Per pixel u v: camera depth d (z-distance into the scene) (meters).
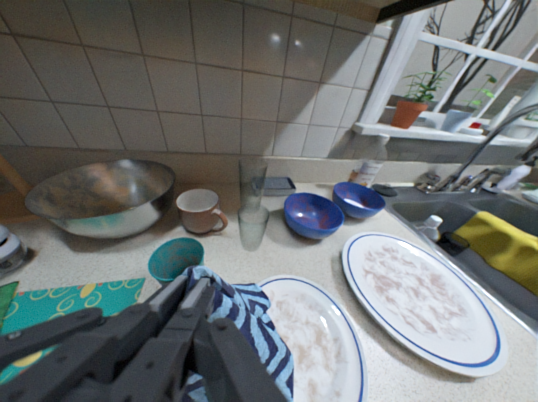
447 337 0.268
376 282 0.336
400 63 0.472
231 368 0.057
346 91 0.497
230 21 0.362
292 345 0.244
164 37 0.357
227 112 0.469
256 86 0.445
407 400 0.217
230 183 0.593
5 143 0.415
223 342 0.067
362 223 0.501
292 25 0.385
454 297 0.326
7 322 0.229
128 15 0.329
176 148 0.502
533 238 0.522
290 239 0.415
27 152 0.422
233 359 0.060
